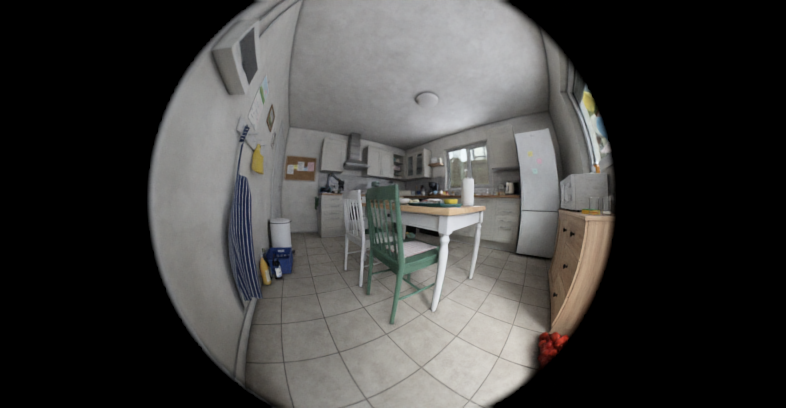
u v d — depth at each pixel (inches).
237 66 7.44
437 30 26.59
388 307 33.47
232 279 16.36
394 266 29.70
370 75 57.39
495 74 39.58
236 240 20.65
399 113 95.61
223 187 17.33
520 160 54.41
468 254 69.45
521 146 52.75
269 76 25.80
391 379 11.30
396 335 22.83
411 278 50.24
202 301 5.47
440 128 112.78
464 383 7.41
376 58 45.61
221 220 16.41
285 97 57.82
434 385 8.82
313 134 116.80
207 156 10.83
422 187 153.38
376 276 52.11
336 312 29.71
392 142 155.03
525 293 25.00
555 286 15.03
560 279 13.53
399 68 51.79
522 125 63.44
